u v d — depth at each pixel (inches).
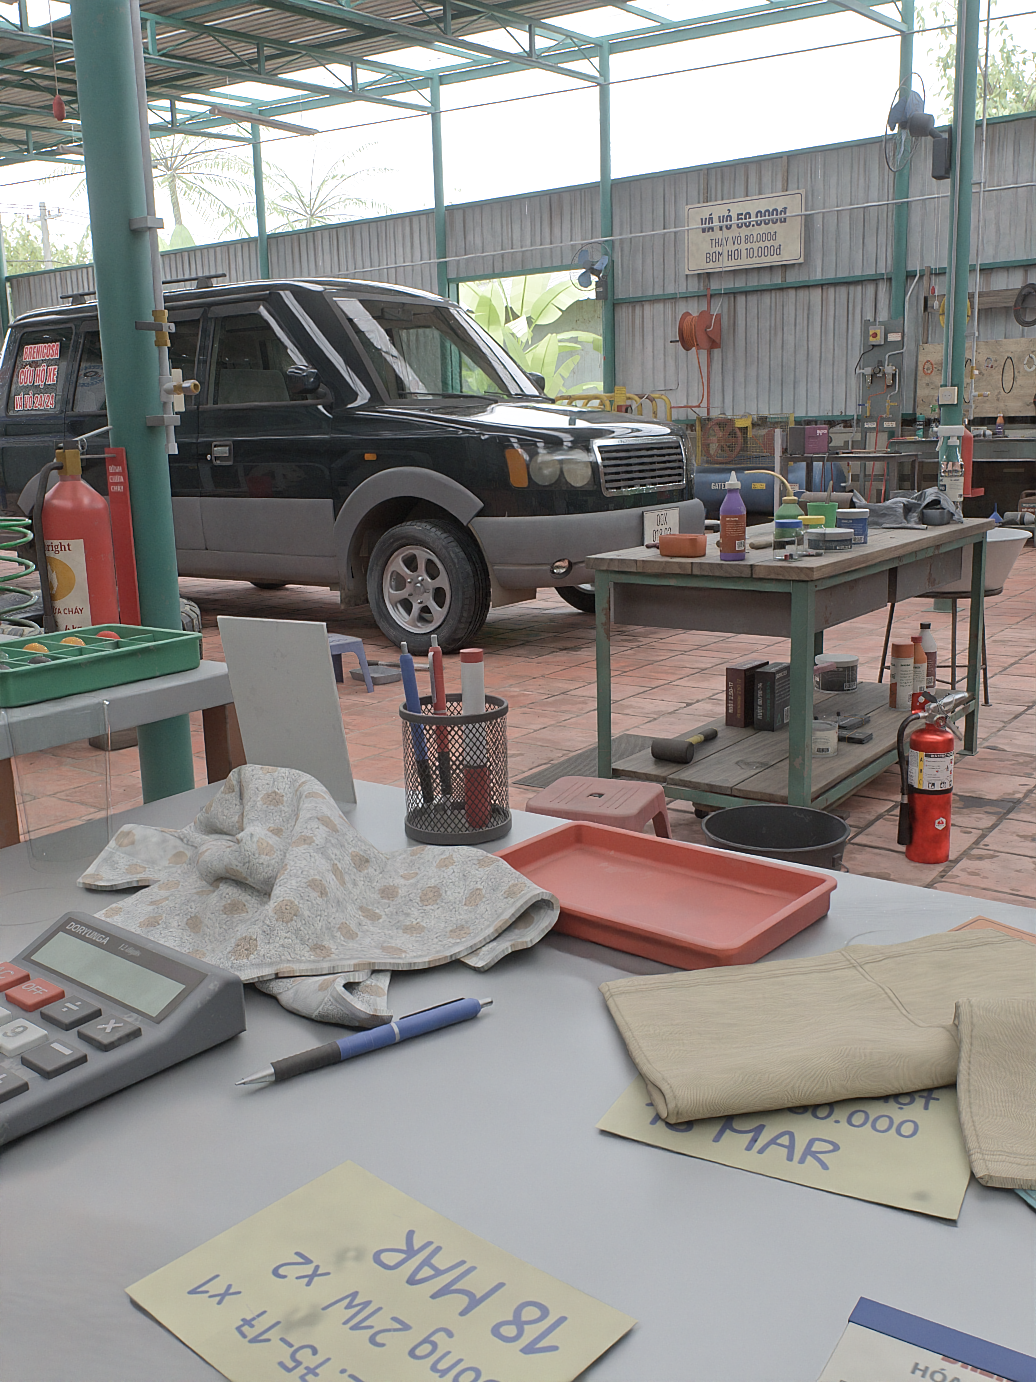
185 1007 24.04
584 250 481.57
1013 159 402.83
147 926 29.25
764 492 440.38
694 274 474.07
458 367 548.45
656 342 489.58
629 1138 21.20
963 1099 21.22
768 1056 22.14
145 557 99.92
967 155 250.69
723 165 456.79
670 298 480.70
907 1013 24.39
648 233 472.41
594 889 32.13
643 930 27.82
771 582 111.61
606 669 123.59
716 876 32.53
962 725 171.33
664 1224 18.90
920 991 25.82
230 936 29.08
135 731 172.73
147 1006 24.36
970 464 268.55
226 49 487.53
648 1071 22.26
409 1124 21.82
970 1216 18.88
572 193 499.45
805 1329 16.64
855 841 125.88
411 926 29.26
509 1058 23.99
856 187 433.25
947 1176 19.75
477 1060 23.95
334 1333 16.79
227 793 35.01
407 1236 18.76
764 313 460.89
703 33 451.98
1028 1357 15.42
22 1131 21.44
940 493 145.56
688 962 27.36
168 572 101.14
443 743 35.67
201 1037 24.16
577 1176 20.17
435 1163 20.64
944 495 145.85
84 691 41.58
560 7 441.33
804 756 112.75
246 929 27.03
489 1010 25.99
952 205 253.74
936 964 26.92
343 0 365.41
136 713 41.76
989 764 152.05
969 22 245.72
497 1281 17.71
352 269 571.98
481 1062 23.87
